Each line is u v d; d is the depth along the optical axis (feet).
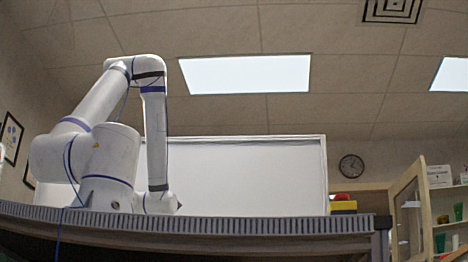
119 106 13.991
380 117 13.859
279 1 9.367
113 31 10.498
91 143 3.563
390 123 14.198
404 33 9.949
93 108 4.370
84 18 10.015
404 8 9.065
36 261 6.817
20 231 3.114
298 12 9.654
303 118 14.176
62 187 7.988
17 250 5.892
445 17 9.149
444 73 11.203
